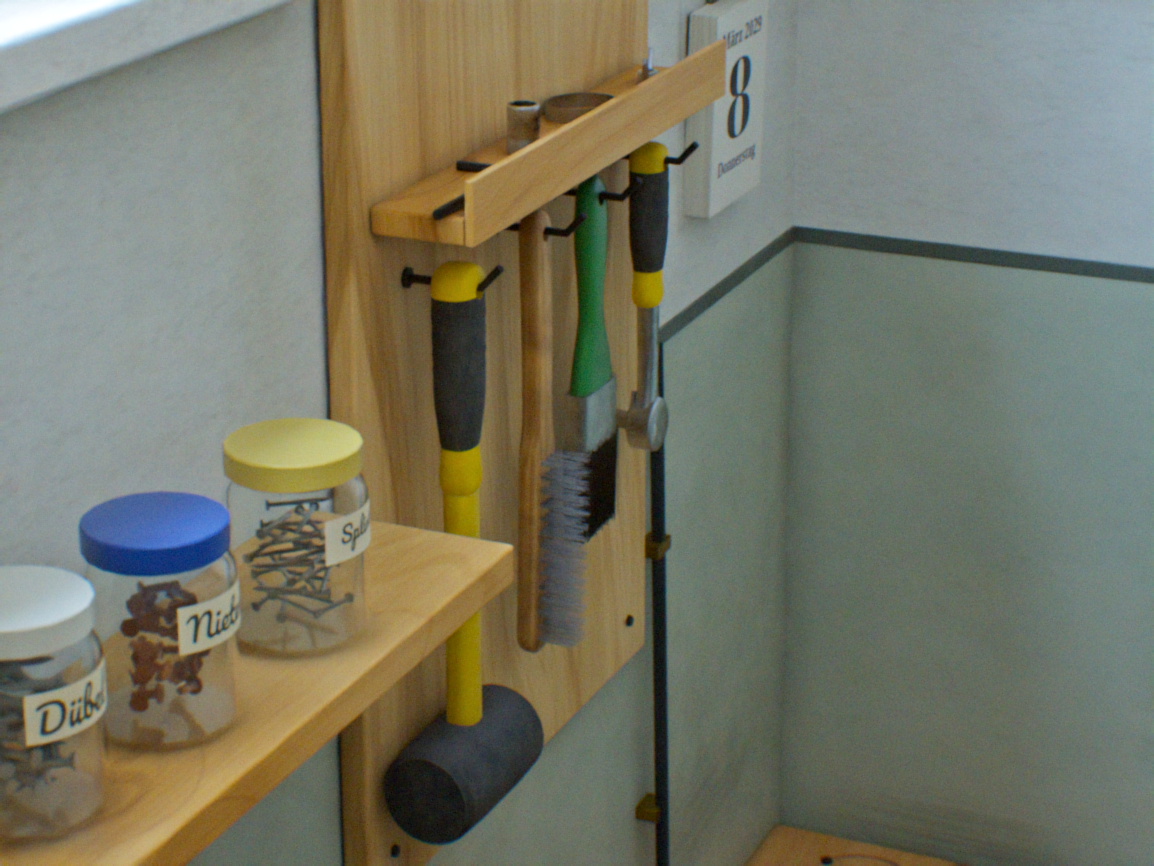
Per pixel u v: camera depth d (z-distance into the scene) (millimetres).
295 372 1410
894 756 2190
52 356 1206
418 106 1456
